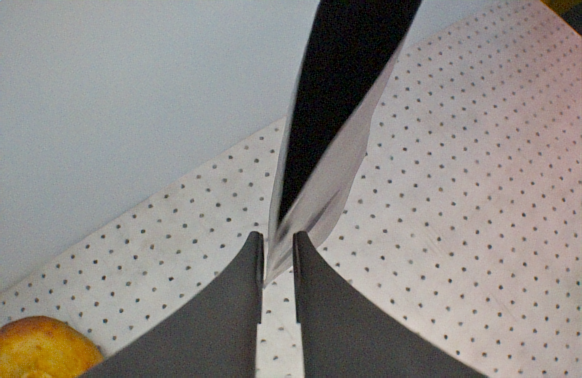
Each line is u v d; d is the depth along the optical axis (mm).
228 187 629
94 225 590
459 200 619
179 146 580
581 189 625
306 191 118
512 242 591
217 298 115
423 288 568
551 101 695
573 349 523
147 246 594
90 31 366
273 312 558
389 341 97
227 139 635
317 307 112
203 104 546
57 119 417
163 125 530
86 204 547
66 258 586
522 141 660
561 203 615
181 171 625
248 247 143
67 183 496
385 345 96
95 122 455
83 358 491
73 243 589
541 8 799
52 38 345
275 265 213
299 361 532
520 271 574
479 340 537
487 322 546
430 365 89
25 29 320
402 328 103
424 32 730
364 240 596
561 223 602
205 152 626
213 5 433
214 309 110
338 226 605
